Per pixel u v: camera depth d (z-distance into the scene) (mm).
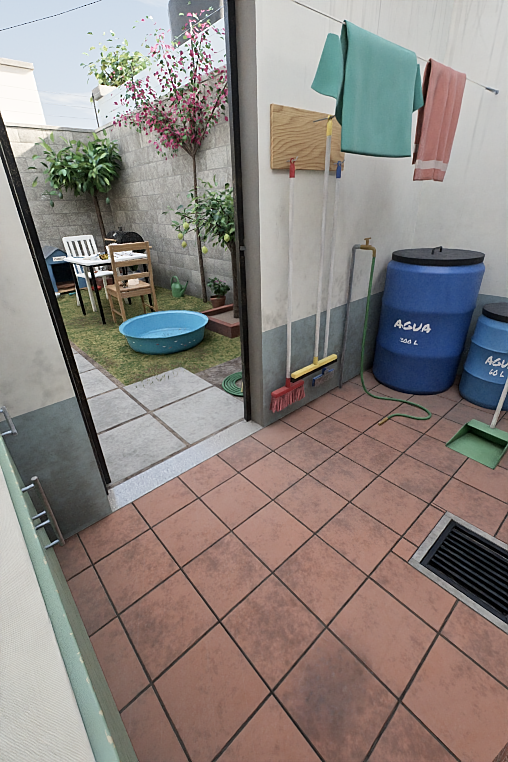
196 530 1460
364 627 1106
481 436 1943
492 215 2161
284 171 1573
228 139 3617
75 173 5012
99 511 1516
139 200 5465
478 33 1940
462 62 2031
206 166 4018
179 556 1355
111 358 3169
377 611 1148
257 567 1302
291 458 1845
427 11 1853
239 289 1798
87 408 1487
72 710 278
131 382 2718
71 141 5514
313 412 2237
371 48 1199
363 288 2338
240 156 1526
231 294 4460
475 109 2056
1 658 312
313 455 1860
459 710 919
